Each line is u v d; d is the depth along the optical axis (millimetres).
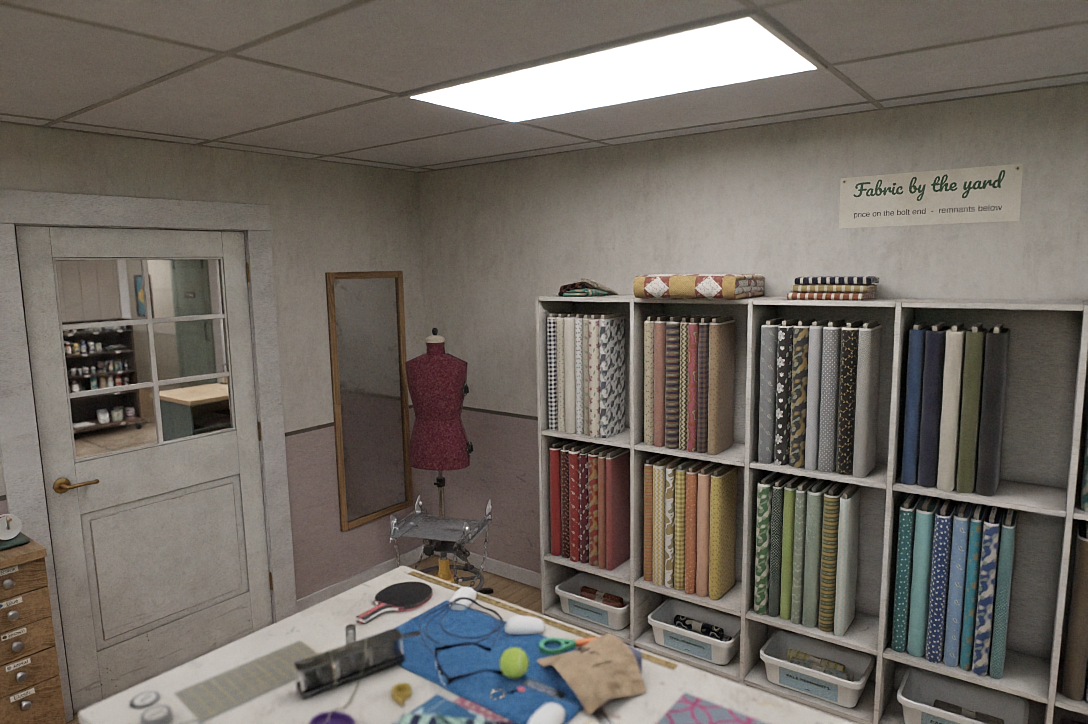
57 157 2752
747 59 1994
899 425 2590
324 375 3829
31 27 1625
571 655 1602
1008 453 2568
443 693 1569
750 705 1503
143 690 1593
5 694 2388
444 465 3665
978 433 2455
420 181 4276
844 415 2665
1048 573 2533
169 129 2826
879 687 2662
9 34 1666
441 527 2996
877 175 2745
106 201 2887
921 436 2520
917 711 2613
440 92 2308
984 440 2394
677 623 3347
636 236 3426
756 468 2865
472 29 1729
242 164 3372
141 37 1721
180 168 3139
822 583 2793
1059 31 1792
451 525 3017
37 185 2704
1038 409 2496
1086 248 2376
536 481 3994
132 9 1535
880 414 2824
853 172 2799
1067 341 2422
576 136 3175
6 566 2353
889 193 2726
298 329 3681
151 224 3037
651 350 3149
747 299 2822
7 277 2630
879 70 2154
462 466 3697
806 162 2904
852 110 2725
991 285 2559
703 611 3387
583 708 1504
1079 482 2446
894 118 2687
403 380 4259
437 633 1823
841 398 2669
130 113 2527
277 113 2594
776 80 2262
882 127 2716
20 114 2488
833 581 2777
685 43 1841
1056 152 2395
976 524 2442
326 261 3791
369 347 4056
